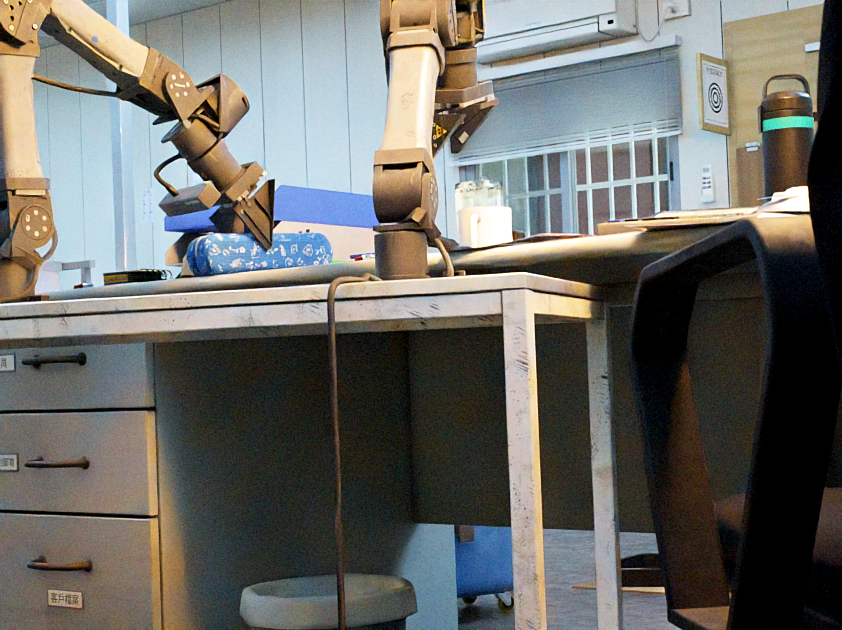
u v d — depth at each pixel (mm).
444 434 2657
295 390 2465
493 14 6882
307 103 7872
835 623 957
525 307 1456
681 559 1131
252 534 2367
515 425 1457
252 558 2365
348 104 7696
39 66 9247
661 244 1646
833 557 967
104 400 2265
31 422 2373
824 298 882
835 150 768
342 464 2549
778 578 955
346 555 2546
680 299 1180
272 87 8028
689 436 1177
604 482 1779
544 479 2526
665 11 6423
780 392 890
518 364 1457
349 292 1521
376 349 2638
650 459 1166
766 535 938
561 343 2506
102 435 2268
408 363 2709
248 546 2359
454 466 2643
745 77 6296
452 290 1482
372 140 7596
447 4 1819
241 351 2369
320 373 2516
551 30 6703
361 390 2599
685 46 6503
